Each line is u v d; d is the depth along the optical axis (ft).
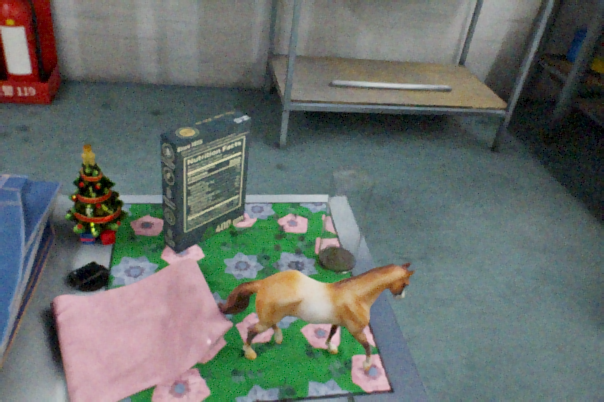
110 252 2.593
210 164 2.511
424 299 5.446
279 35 8.667
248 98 8.765
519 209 7.077
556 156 8.503
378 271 1.993
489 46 9.501
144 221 2.812
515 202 7.207
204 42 8.503
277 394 2.069
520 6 9.170
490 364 4.865
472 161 7.999
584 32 9.120
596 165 8.428
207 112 8.173
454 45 9.360
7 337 1.914
